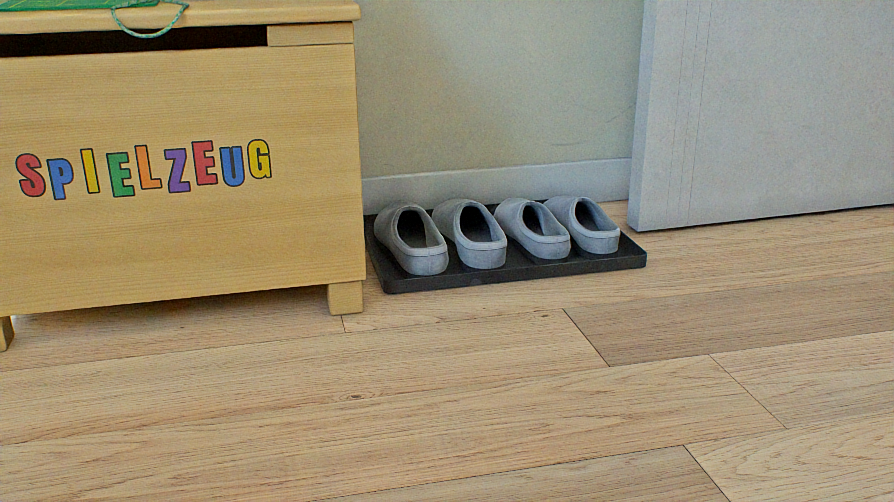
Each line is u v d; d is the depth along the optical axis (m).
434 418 0.890
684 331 1.064
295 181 1.028
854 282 1.194
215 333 1.074
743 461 0.815
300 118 1.000
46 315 1.128
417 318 1.106
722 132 1.339
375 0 1.317
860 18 1.324
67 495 0.780
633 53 1.445
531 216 1.416
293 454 0.834
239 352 1.028
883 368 0.974
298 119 1.000
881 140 1.424
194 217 1.017
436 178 1.438
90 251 1.005
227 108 0.977
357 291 1.108
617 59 1.443
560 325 1.084
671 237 1.363
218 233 1.031
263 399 0.929
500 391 0.938
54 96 0.931
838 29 1.322
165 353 1.028
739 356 1.004
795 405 0.905
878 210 1.471
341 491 0.781
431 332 1.071
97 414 0.905
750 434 0.857
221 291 1.061
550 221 1.306
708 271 1.236
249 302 1.158
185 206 1.009
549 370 0.980
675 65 1.274
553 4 1.382
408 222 1.395
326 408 0.910
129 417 0.899
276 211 1.037
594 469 0.807
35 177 0.958
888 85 1.385
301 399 0.928
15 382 0.969
